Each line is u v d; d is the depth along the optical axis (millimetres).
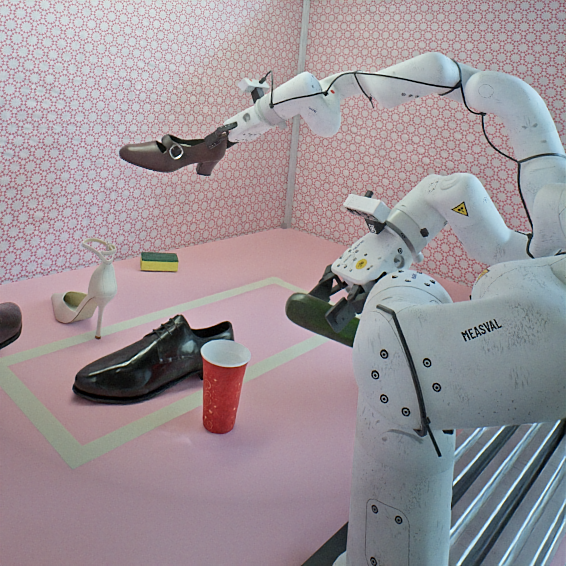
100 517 659
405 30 1858
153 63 1626
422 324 453
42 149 1376
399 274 568
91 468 737
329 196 1969
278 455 799
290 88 1206
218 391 833
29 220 1351
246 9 1918
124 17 1552
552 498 708
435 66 1121
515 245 812
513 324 430
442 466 503
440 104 1738
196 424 851
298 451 812
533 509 687
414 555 490
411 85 1139
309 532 666
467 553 611
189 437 819
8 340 1037
